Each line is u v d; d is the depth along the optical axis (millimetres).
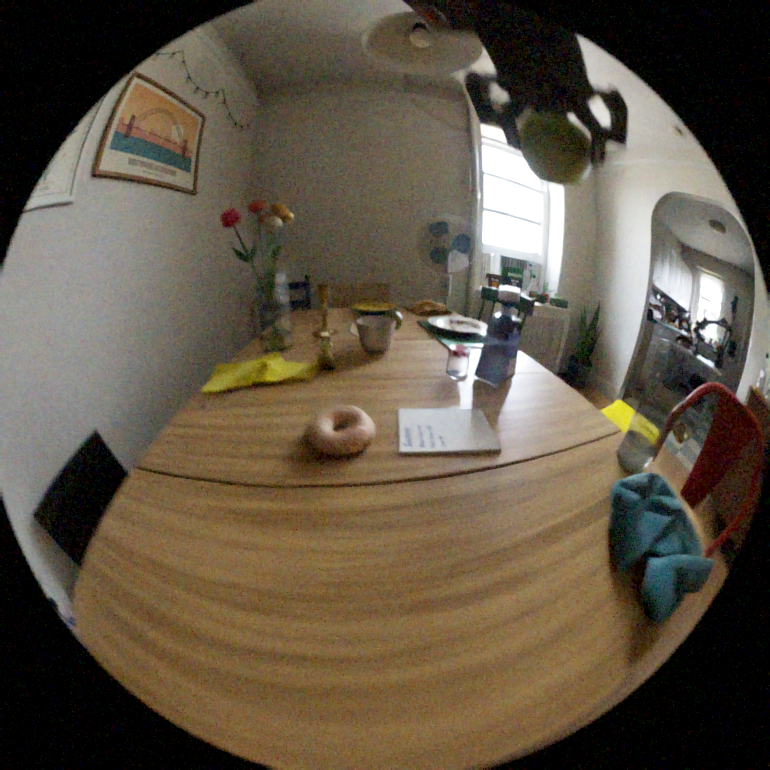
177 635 63
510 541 167
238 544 161
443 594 134
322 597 132
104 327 374
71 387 250
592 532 149
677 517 78
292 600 126
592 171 1166
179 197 584
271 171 1187
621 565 97
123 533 121
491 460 260
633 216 969
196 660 51
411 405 370
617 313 1518
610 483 195
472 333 692
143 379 573
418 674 76
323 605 126
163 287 645
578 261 1673
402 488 232
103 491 263
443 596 132
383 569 156
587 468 225
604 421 305
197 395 387
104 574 65
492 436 292
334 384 430
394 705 53
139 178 309
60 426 197
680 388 1842
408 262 1639
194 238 784
